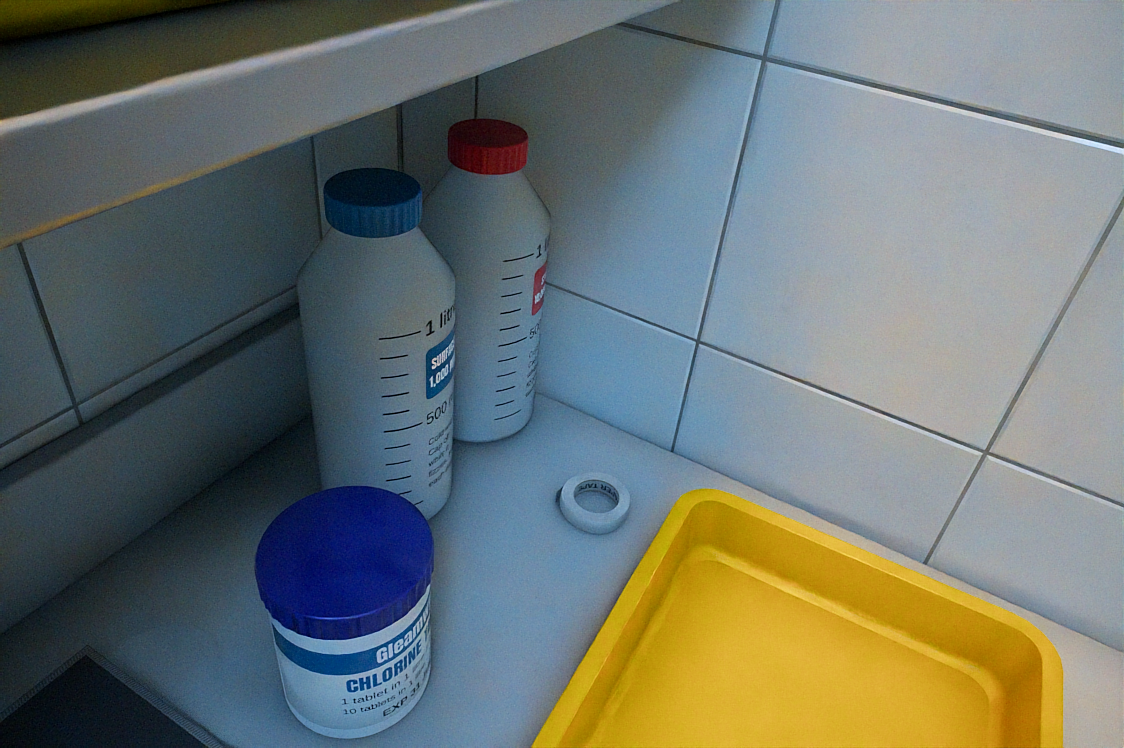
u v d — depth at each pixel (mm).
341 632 360
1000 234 442
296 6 187
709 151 503
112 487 478
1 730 403
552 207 584
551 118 549
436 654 466
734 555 538
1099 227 416
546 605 501
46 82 133
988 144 423
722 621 500
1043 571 527
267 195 527
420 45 194
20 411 430
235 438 557
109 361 468
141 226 454
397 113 616
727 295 547
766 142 482
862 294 498
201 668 445
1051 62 393
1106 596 513
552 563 528
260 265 545
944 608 484
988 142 423
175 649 452
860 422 542
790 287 520
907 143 443
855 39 431
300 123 170
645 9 298
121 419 469
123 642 453
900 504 557
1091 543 501
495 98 564
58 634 452
